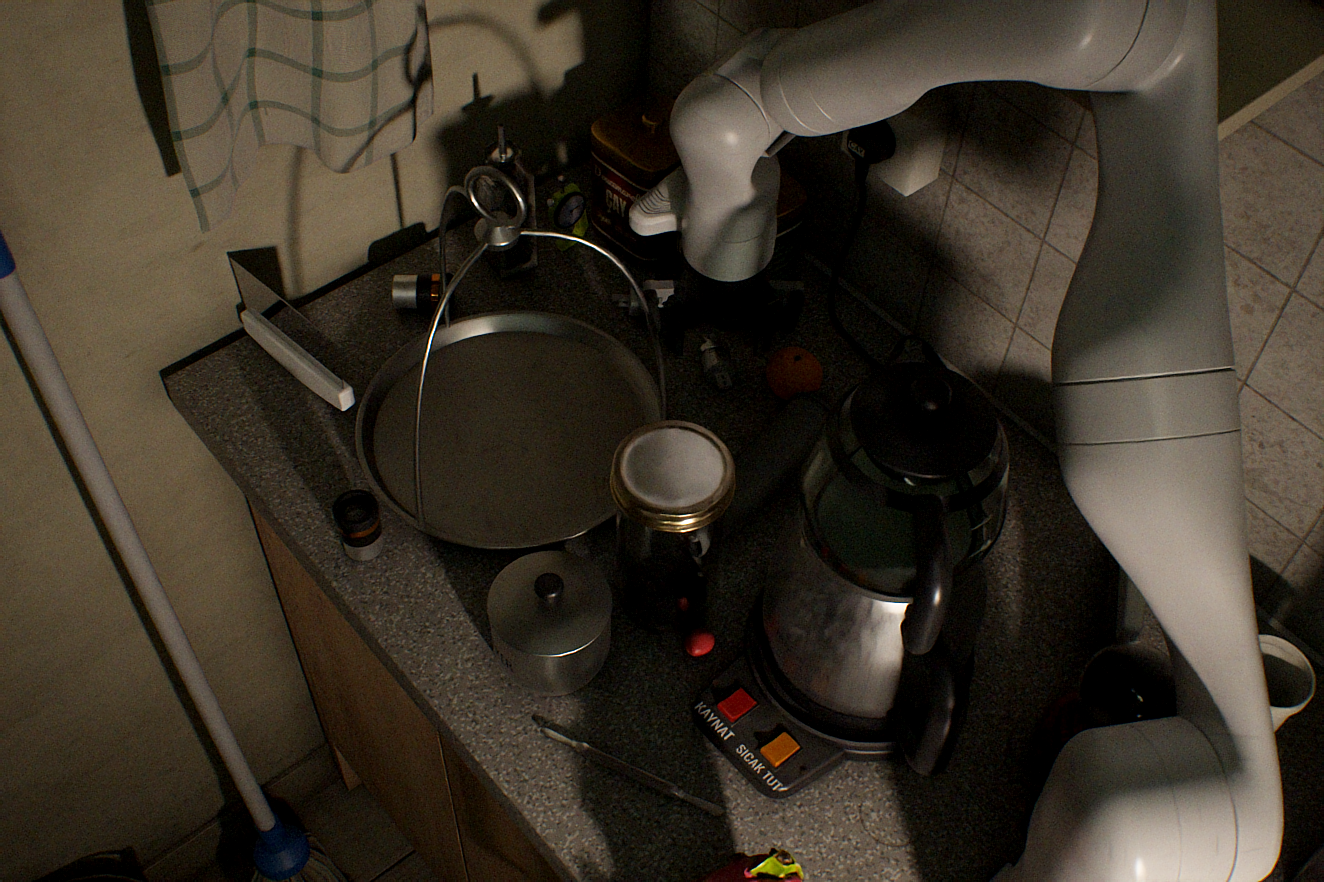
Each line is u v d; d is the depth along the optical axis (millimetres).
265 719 1766
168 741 1650
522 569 1055
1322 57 811
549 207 1346
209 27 984
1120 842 666
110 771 1607
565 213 1353
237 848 1904
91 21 1011
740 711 1044
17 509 1259
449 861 1605
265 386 1264
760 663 1071
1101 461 681
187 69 986
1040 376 1222
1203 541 671
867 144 1145
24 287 1055
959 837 1015
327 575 1137
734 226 1037
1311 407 1005
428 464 1210
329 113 1100
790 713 1040
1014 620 1138
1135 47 671
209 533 1467
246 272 1227
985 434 862
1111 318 677
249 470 1202
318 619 1477
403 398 1257
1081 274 709
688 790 1031
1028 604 1149
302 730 1845
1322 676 1114
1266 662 1064
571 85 1416
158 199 1155
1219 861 672
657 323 1204
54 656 1417
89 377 1223
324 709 1759
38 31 987
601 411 1257
